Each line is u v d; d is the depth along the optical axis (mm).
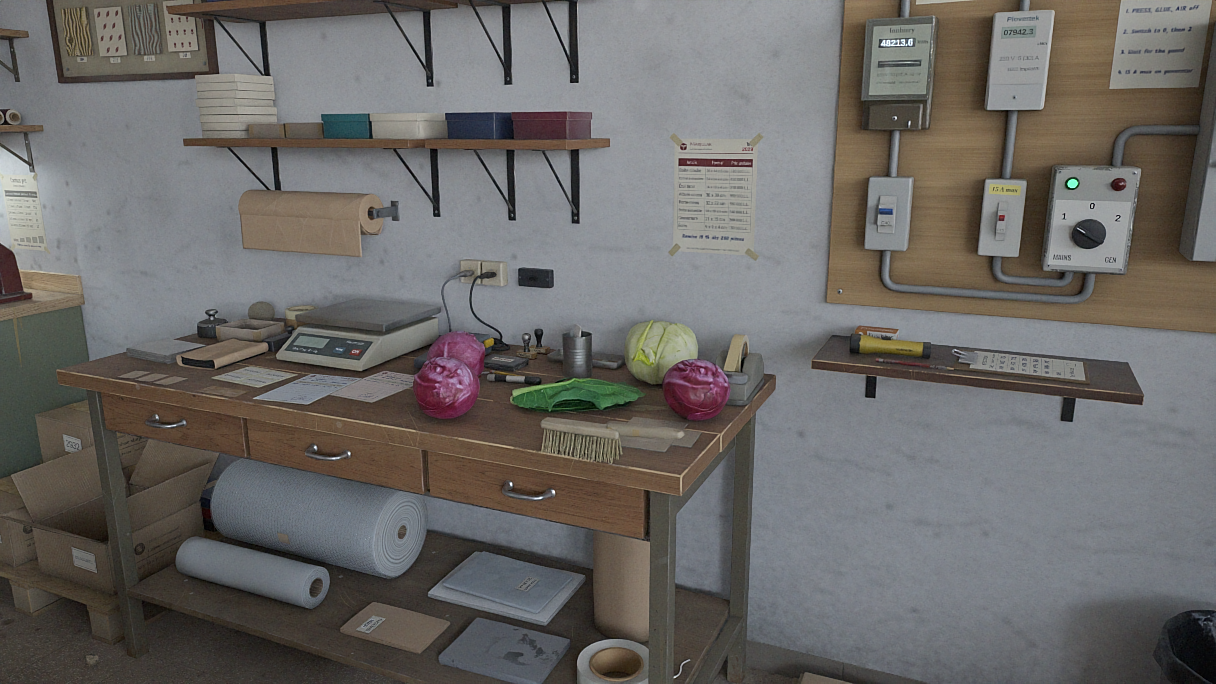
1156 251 1758
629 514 1651
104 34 2854
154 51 2779
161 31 2754
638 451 1649
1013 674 2090
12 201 3273
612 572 2091
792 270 2095
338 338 2262
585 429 1603
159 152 2894
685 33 2075
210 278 2927
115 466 2313
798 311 2111
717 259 2168
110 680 2341
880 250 1982
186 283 2980
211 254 2899
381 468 1890
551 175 2308
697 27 2060
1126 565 1930
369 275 2640
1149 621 1936
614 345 2343
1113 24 1703
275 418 1926
